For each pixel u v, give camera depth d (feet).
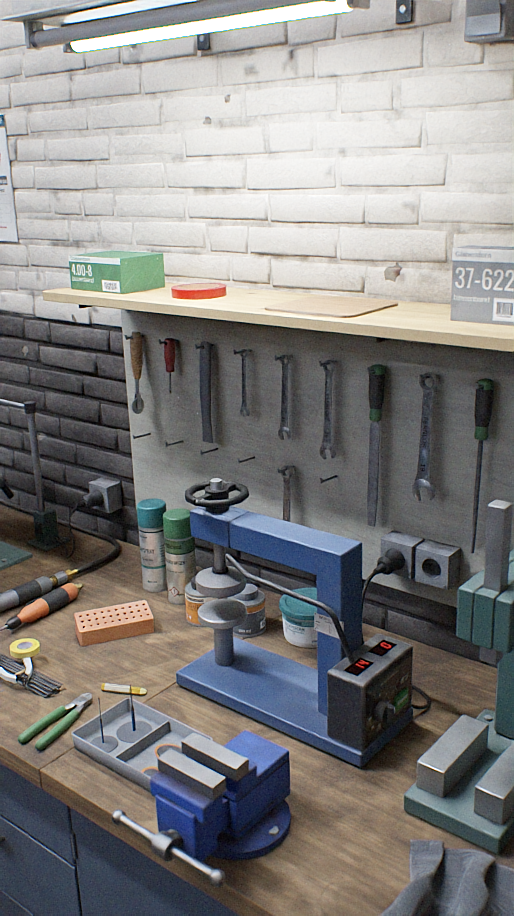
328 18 5.048
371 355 5.384
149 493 7.028
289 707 4.922
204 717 5.024
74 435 7.543
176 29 4.623
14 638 5.935
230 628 5.286
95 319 6.988
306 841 4.085
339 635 4.558
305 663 5.533
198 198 6.006
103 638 5.843
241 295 5.619
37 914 5.236
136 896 4.476
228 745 4.246
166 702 5.175
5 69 6.893
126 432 7.118
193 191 6.028
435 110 4.804
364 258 5.312
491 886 3.794
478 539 5.247
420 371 5.199
